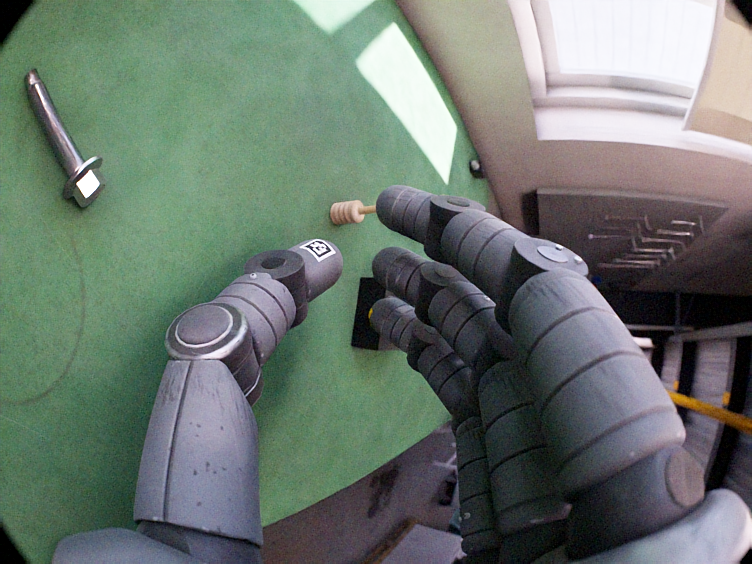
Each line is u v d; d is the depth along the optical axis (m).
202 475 0.053
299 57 0.211
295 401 0.238
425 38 0.457
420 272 0.151
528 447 0.071
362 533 1.938
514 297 0.087
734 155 0.345
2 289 0.050
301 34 0.206
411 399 0.451
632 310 2.125
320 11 0.219
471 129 0.742
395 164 0.375
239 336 0.096
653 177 0.659
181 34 0.113
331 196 0.270
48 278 0.077
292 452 0.232
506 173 0.932
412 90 0.417
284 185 0.219
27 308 0.065
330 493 0.277
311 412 0.255
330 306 0.277
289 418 0.231
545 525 0.050
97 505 0.077
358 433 0.324
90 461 0.084
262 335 0.113
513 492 0.063
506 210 1.222
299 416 0.242
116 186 0.108
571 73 0.574
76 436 0.081
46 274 0.076
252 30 0.161
